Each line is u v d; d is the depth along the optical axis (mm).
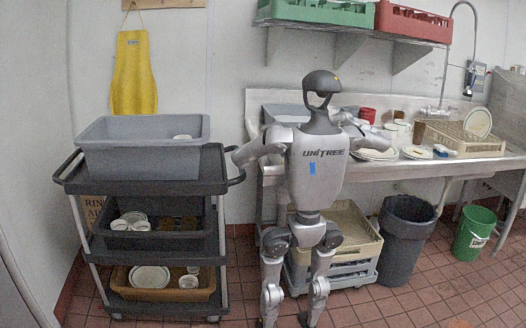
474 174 1681
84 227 1873
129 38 1601
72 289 1509
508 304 1483
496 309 1468
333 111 1852
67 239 1573
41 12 1180
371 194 2347
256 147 1053
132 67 1668
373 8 1338
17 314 919
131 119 1380
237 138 1994
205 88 1844
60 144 1570
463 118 2209
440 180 2449
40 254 1215
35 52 1195
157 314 1348
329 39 1864
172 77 1783
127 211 1527
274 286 1296
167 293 1338
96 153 1077
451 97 2175
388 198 1840
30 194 1193
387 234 1721
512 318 1358
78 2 1490
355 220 1952
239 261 2018
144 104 1726
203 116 1413
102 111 1767
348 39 1703
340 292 1770
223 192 1165
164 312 1349
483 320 1408
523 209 2493
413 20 1386
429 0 1863
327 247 1230
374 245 1612
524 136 1826
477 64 2014
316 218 1148
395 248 1690
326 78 950
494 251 1956
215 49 1771
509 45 2109
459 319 1459
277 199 1376
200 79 1819
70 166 1712
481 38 2038
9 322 837
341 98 1967
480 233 1855
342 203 2072
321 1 1369
